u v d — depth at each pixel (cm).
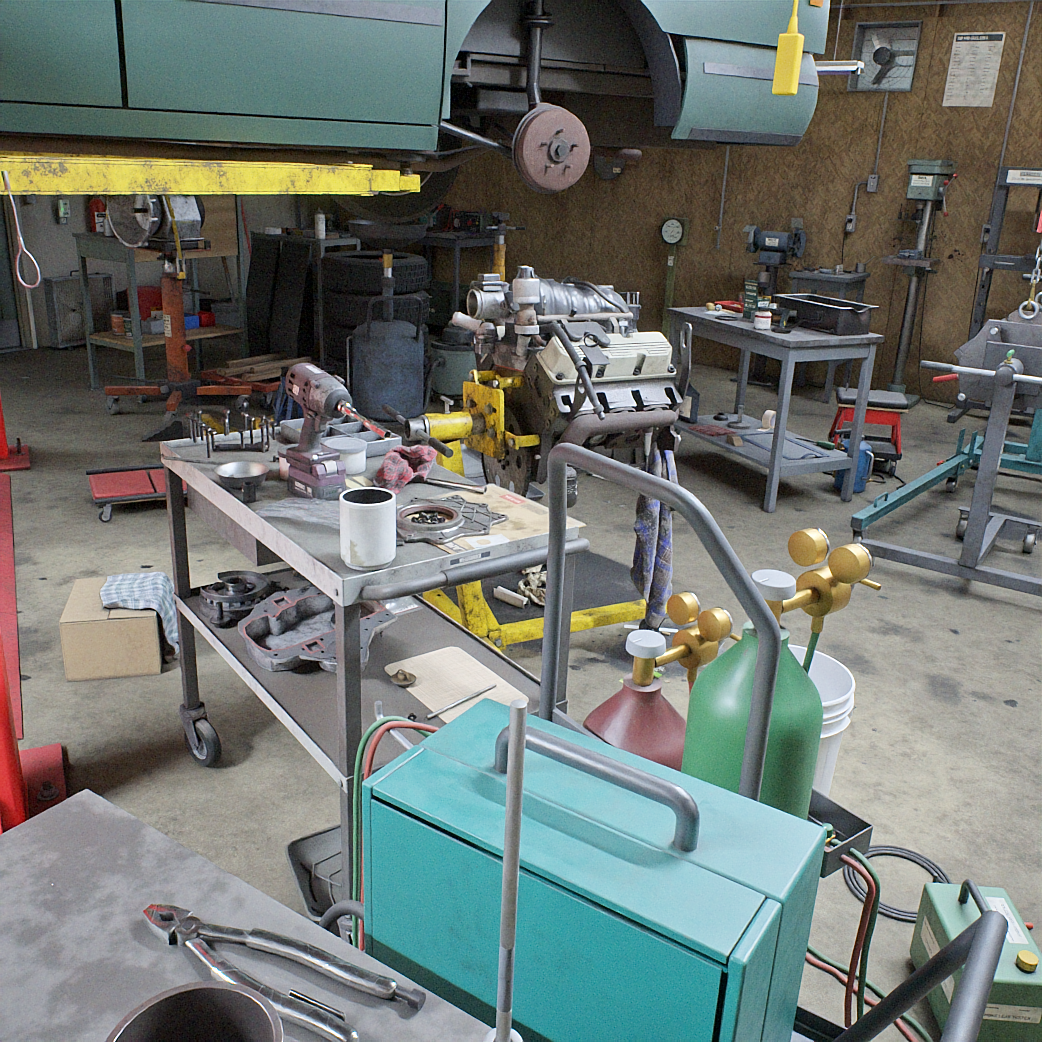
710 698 130.3
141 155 331.7
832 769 241.4
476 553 176.6
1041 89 615.6
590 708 290.2
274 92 263.0
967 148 646.3
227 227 626.8
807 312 462.1
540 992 90.8
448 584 162.0
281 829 233.2
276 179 262.7
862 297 688.8
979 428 629.7
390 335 517.1
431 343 616.4
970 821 247.3
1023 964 175.8
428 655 219.7
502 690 206.7
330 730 190.1
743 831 92.9
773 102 335.1
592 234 810.9
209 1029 66.1
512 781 57.0
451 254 893.3
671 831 92.5
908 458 557.0
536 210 833.7
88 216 748.9
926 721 291.4
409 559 175.3
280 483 211.4
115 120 250.8
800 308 465.5
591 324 266.1
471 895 92.5
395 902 99.1
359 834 168.5
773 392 703.6
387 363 519.9
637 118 370.6
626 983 84.5
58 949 79.1
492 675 212.5
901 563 407.7
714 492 484.9
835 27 670.7
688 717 135.4
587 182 801.3
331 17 261.1
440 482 213.6
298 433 236.5
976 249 658.8
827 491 494.0
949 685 312.4
